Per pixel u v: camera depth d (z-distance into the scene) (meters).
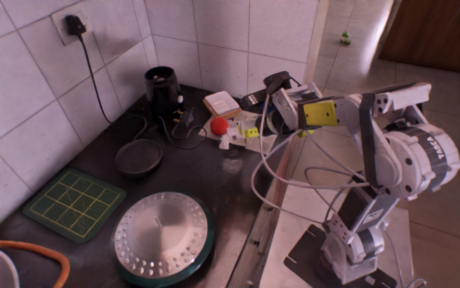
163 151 0.902
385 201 0.413
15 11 0.628
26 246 0.653
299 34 0.830
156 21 1.019
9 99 0.669
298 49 0.862
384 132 0.356
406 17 2.548
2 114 0.664
